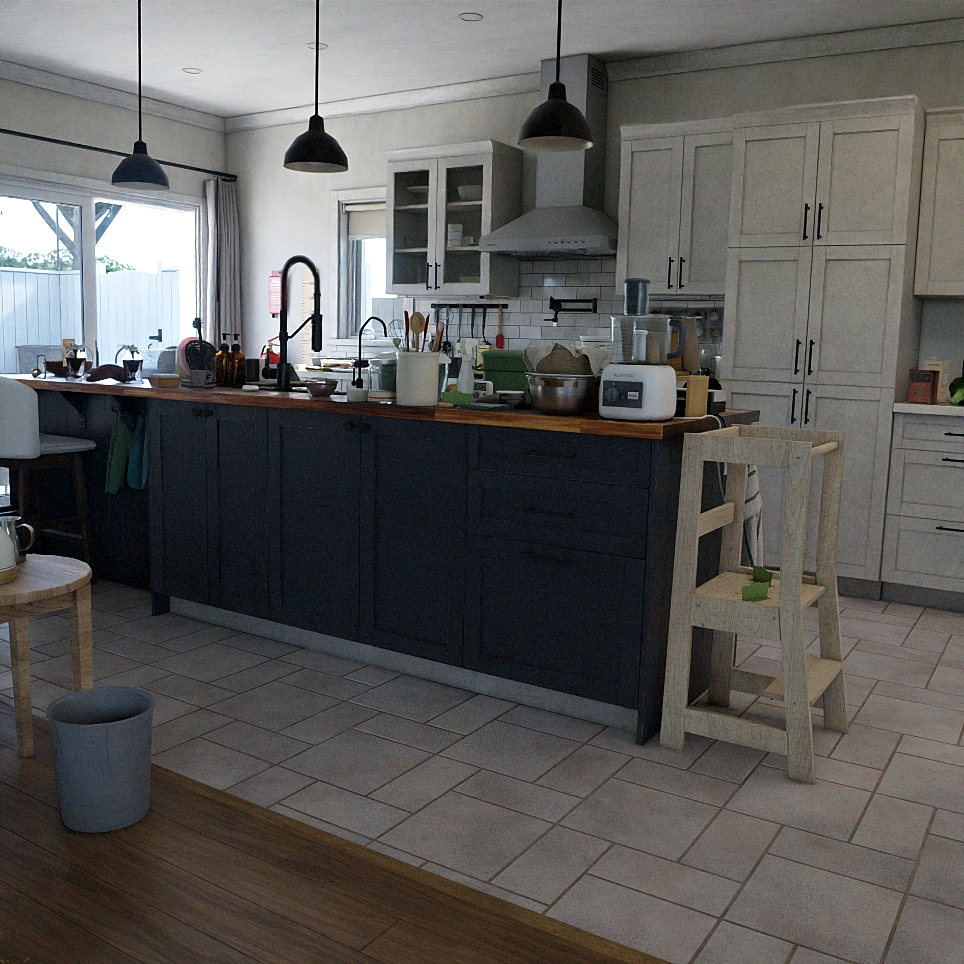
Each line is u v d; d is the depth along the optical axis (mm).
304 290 6723
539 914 1896
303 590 3376
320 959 1734
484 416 2863
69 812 2150
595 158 5321
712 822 2289
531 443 2819
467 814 2297
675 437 2702
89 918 1828
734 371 4539
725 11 4414
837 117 4169
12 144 5629
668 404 2678
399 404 3044
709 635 3141
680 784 2483
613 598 2729
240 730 2747
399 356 3025
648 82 5248
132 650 3407
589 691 2793
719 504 3094
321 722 2824
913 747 2742
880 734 2833
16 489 4449
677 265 4921
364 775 2488
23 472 3957
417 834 2196
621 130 4987
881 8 4283
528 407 3002
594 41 4934
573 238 5045
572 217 5190
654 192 4953
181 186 6715
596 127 5304
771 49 4838
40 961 1693
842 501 4342
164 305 10207
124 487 4211
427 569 3073
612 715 2846
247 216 6966
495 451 2888
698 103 5113
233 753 2593
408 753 2629
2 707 2847
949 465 4095
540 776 2515
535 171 5678
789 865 2097
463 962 1739
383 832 2203
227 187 6941
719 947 1800
